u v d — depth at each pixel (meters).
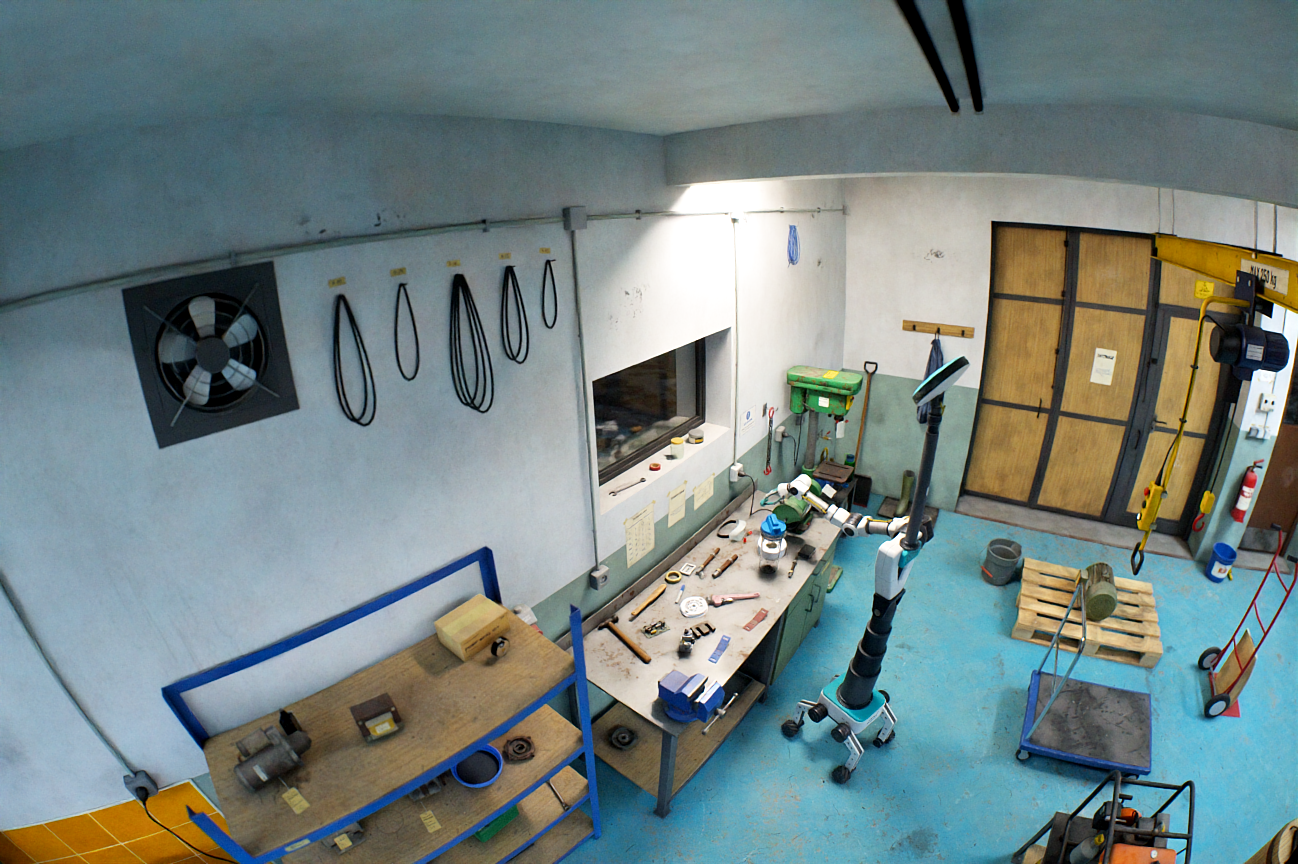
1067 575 2.298
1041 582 2.356
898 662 2.338
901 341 3.848
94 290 0.797
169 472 0.955
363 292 1.278
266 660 1.125
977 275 3.244
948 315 3.492
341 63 0.812
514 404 1.679
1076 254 2.788
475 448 1.587
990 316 3.446
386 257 1.312
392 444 1.382
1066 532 2.864
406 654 1.402
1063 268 2.906
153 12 0.428
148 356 0.905
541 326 1.723
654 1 0.691
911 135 1.349
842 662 2.474
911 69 0.941
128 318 0.865
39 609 0.682
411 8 0.639
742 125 1.798
